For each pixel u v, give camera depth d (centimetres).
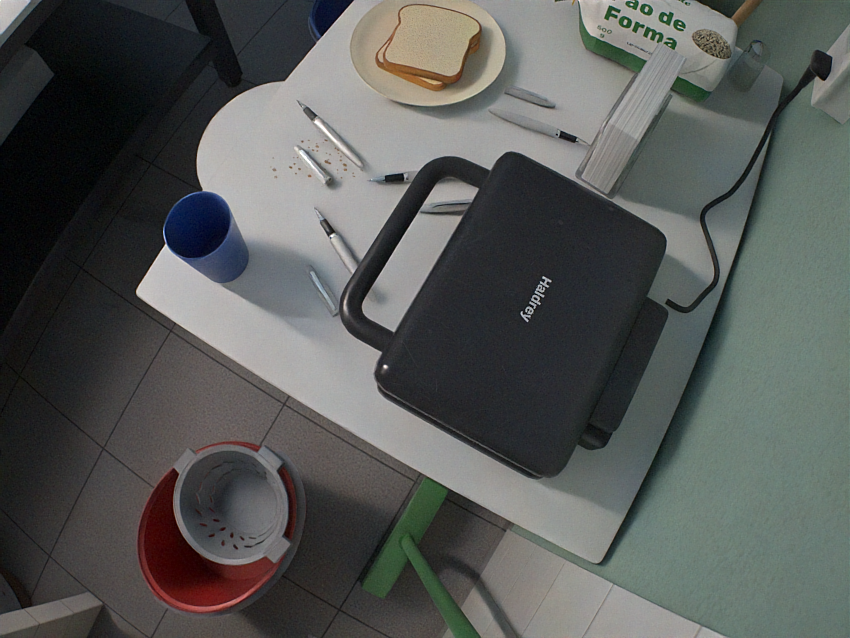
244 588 113.0
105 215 150.1
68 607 110.0
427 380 52.9
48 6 84.8
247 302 66.2
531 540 100.0
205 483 111.3
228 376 138.9
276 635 123.3
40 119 132.2
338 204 69.1
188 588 110.5
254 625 123.8
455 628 58.6
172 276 67.1
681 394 63.3
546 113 72.3
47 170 127.9
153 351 140.4
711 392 57.6
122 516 130.0
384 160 70.6
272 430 135.7
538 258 55.7
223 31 139.0
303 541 129.2
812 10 73.0
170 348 140.6
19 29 81.7
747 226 70.6
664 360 64.2
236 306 66.1
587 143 70.4
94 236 148.6
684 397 65.2
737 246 67.8
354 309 56.4
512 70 74.0
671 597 41.4
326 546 128.9
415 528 119.7
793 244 52.5
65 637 109.1
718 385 56.6
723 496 42.9
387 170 70.2
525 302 54.6
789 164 62.7
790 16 86.7
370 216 68.7
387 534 129.6
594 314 54.3
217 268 61.2
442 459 61.8
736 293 64.1
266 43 163.8
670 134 71.7
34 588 124.1
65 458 133.4
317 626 124.0
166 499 111.7
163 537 113.1
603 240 56.1
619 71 74.2
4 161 129.3
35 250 122.5
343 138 71.4
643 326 55.9
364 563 127.9
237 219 68.8
